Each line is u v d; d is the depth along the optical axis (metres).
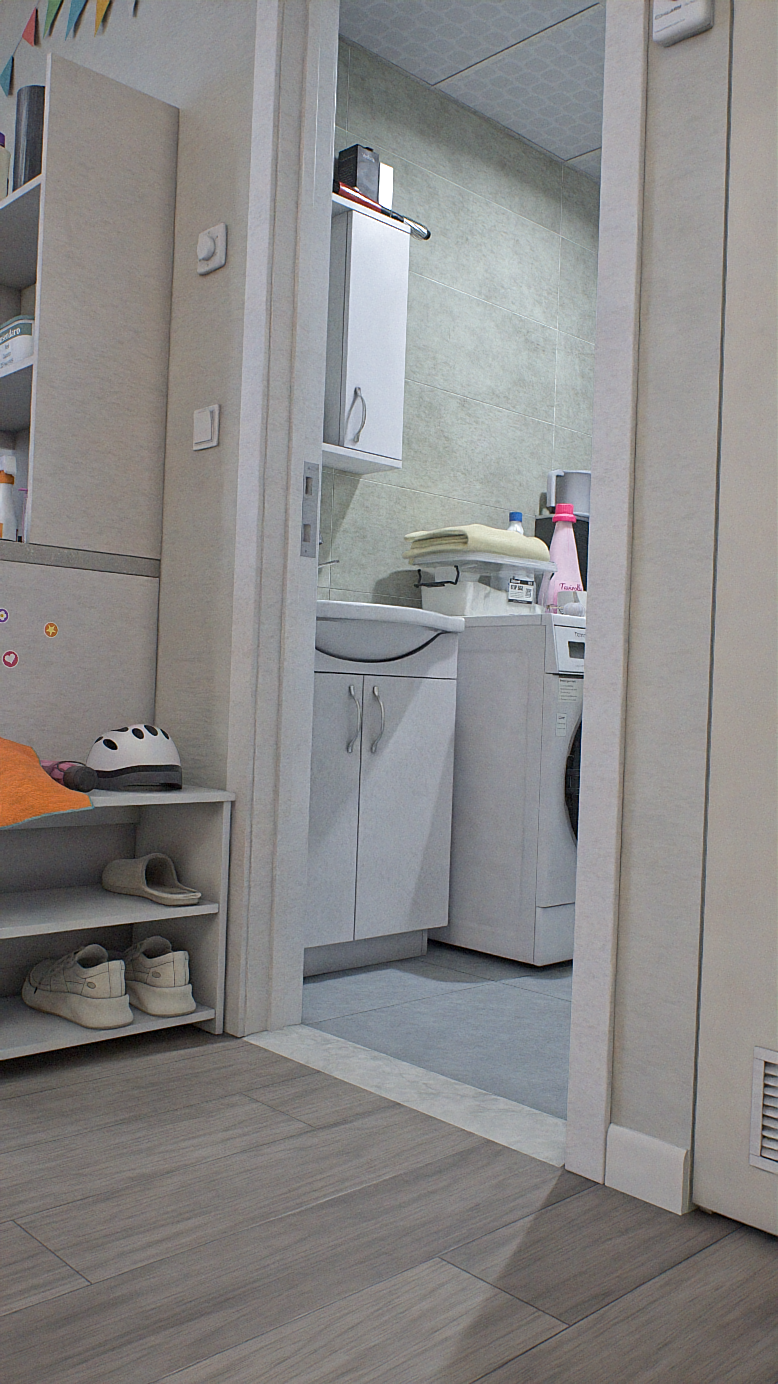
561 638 2.722
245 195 2.208
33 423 2.187
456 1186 1.507
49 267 2.195
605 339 1.562
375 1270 1.276
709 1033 1.435
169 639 2.357
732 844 1.420
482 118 3.369
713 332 1.458
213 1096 1.809
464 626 2.819
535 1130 1.702
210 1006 2.137
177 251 2.378
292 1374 1.072
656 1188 1.470
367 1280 1.253
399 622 2.535
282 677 2.157
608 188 1.565
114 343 2.296
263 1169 1.538
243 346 2.172
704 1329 1.175
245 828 2.125
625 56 1.549
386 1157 1.594
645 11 1.532
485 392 3.414
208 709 2.248
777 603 1.385
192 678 2.292
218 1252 1.304
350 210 2.843
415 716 2.728
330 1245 1.331
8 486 2.481
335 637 2.500
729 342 1.441
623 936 1.533
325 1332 1.146
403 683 2.697
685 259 1.491
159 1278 1.240
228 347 2.234
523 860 2.750
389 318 2.928
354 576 3.071
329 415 2.873
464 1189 1.498
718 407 1.451
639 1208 1.458
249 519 2.142
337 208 2.834
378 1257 1.306
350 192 2.831
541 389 3.595
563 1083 1.933
